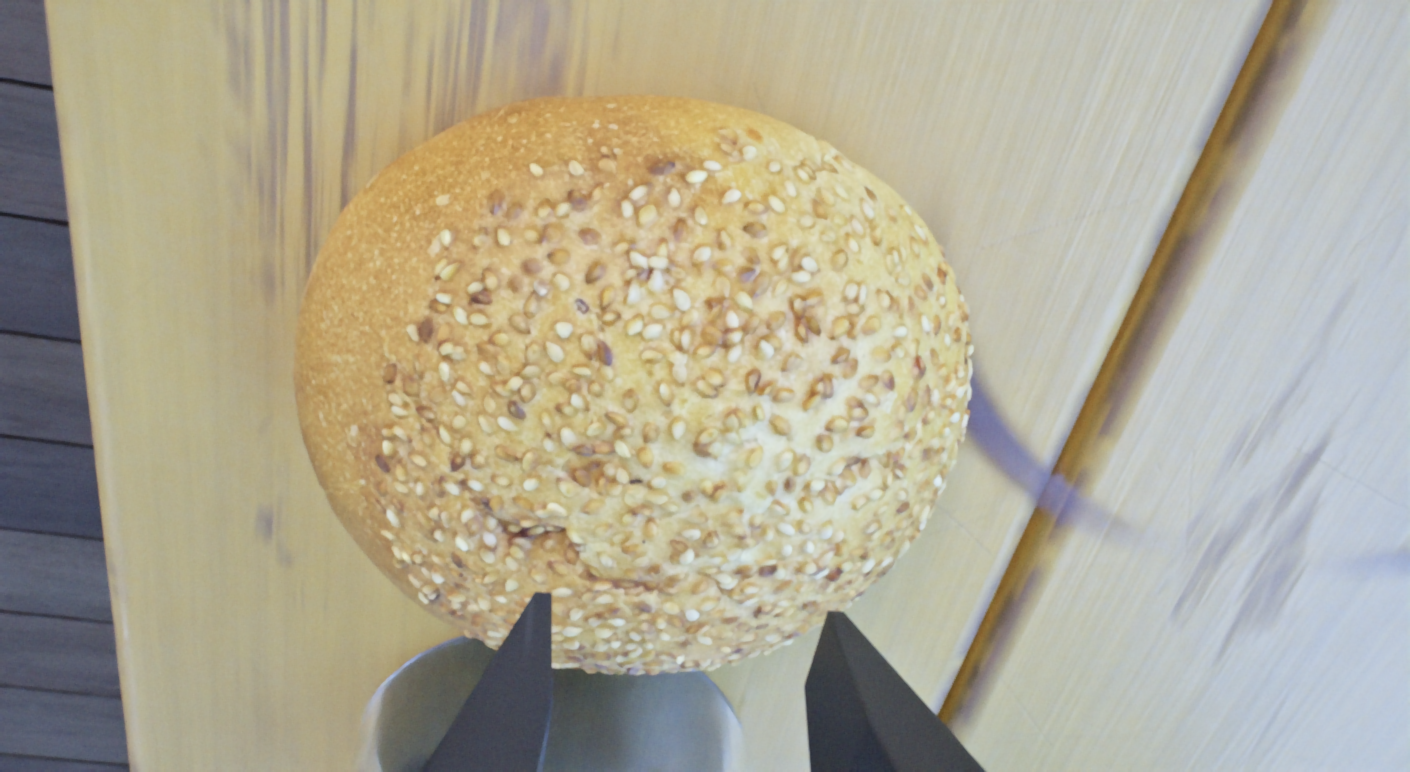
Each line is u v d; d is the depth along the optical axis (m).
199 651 0.179
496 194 0.113
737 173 0.114
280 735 0.190
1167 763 0.201
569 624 0.128
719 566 0.122
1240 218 0.142
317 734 0.190
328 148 0.134
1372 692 0.192
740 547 0.121
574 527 0.119
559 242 0.111
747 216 0.113
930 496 0.133
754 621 0.130
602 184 0.113
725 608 0.127
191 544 0.167
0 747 1.621
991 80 0.131
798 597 0.129
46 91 1.101
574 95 0.131
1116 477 0.165
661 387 0.111
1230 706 0.193
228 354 0.149
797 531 0.121
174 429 0.155
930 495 0.133
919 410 0.122
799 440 0.116
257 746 0.192
